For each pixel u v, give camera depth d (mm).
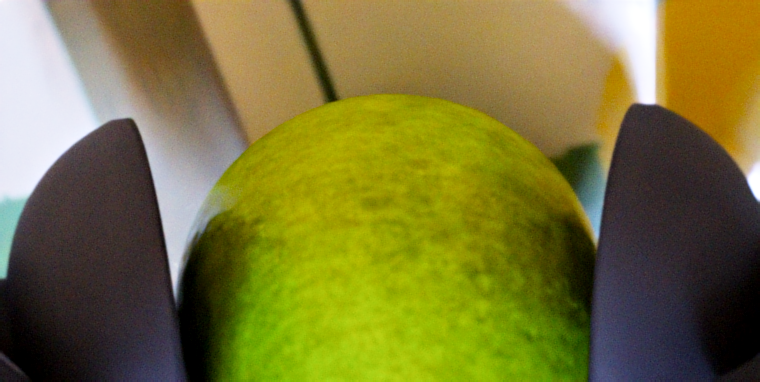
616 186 144
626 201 143
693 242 143
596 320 139
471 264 150
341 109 166
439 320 148
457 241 151
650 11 175
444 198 153
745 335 144
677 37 175
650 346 139
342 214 153
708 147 152
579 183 184
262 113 189
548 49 179
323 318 149
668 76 177
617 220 142
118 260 143
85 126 195
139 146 151
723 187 149
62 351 144
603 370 139
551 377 152
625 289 140
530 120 183
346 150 159
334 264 150
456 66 182
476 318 148
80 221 147
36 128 197
